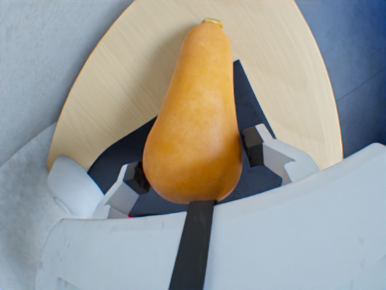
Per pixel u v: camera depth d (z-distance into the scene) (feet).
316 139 0.419
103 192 0.661
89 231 0.171
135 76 0.375
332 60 2.450
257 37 0.299
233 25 0.291
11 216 0.341
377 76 2.255
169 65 0.355
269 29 0.284
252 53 0.321
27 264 0.266
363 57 2.158
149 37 0.318
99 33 0.573
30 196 0.534
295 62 0.315
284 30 0.278
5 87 0.230
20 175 0.518
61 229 0.183
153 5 0.274
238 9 0.268
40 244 0.434
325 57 2.458
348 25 1.886
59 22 0.291
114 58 0.349
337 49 2.284
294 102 0.369
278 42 0.297
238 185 0.549
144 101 0.412
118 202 0.270
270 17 0.268
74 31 0.406
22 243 0.322
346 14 1.754
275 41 0.297
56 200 0.496
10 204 0.370
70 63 0.573
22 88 0.339
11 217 0.338
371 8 1.336
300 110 0.378
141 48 0.334
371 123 2.989
